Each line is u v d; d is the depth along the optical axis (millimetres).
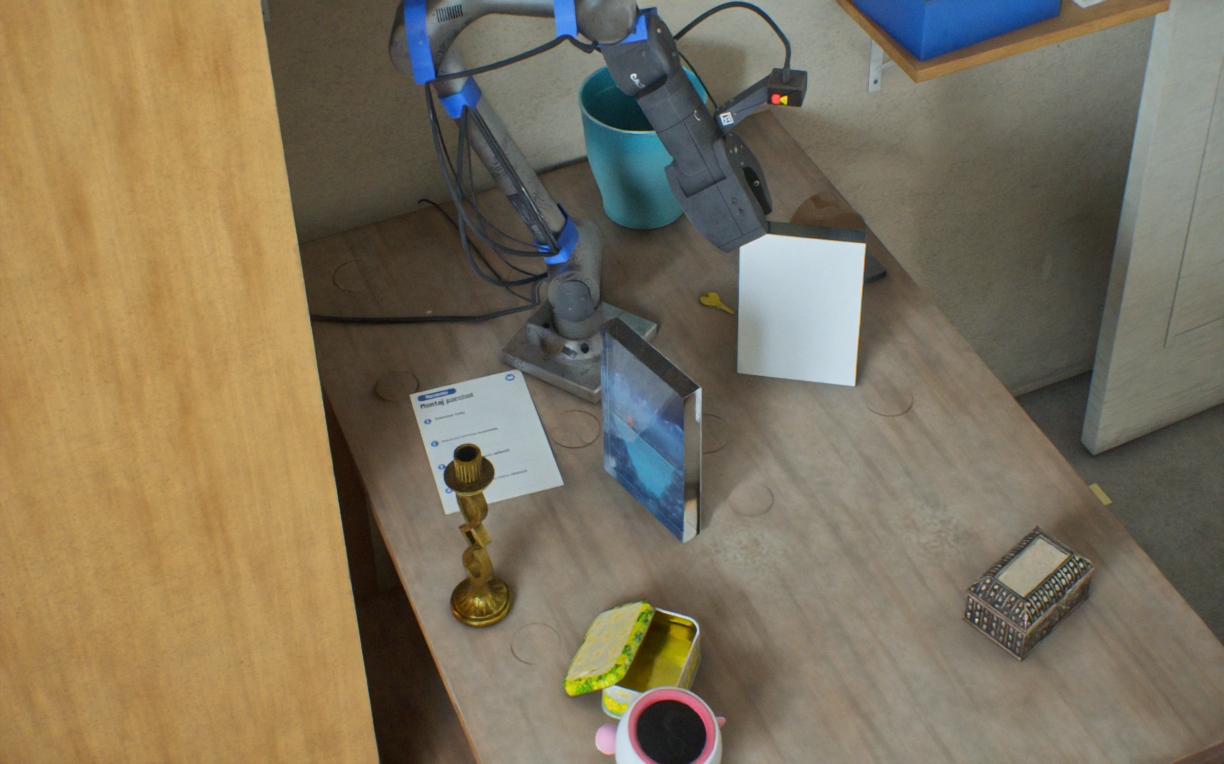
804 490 2116
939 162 2963
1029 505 2087
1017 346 3304
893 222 2996
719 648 1943
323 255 2477
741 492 2116
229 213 1772
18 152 1645
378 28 2400
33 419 1811
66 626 1977
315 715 2218
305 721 2217
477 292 2407
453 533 2081
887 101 2842
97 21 1606
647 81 2043
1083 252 3234
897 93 2841
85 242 1724
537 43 2515
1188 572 3047
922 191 2984
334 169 2493
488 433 2201
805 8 2673
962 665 1916
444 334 2345
